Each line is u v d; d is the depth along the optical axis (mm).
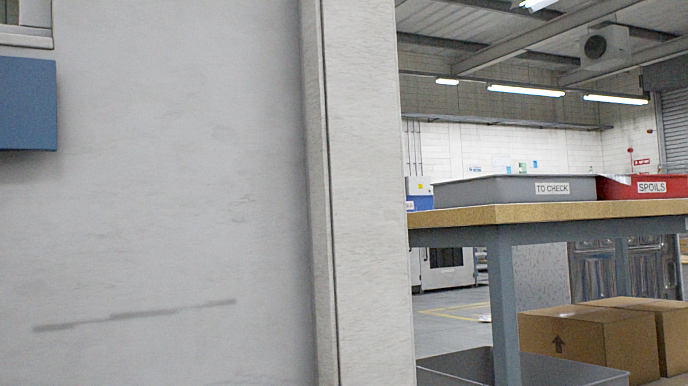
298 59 1067
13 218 828
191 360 929
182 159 950
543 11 8334
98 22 905
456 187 1362
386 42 1043
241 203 991
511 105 11054
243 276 982
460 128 10403
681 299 3148
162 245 923
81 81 886
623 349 2028
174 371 915
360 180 992
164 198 931
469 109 10540
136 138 918
